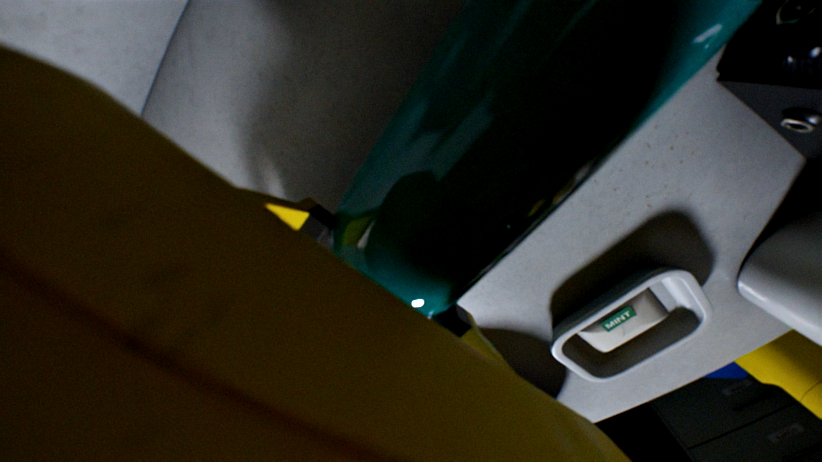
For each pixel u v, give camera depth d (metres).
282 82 0.115
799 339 0.334
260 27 0.104
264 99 0.118
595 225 0.145
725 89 0.107
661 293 0.164
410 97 0.073
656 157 0.125
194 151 0.131
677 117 0.115
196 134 0.127
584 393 0.231
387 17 0.102
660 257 0.154
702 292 0.145
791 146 0.117
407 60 0.109
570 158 0.060
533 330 0.189
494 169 0.061
